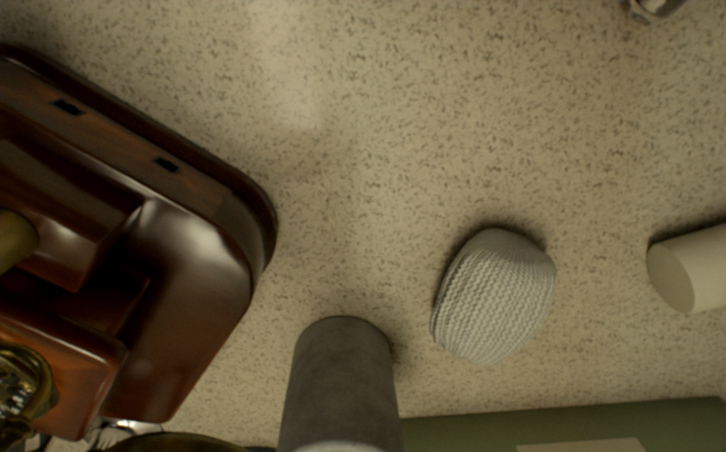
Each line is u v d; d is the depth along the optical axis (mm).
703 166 247
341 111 231
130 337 227
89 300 177
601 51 217
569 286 286
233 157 243
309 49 217
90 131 192
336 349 264
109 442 324
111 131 203
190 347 230
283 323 299
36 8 207
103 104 217
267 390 330
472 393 333
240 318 221
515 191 254
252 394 332
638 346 312
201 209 197
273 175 248
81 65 219
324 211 259
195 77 223
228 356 313
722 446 298
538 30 213
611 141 240
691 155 244
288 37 214
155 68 220
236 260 204
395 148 241
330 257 274
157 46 215
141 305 217
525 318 233
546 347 311
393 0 206
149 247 201
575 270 280
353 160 244
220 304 216
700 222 264
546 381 328
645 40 215
